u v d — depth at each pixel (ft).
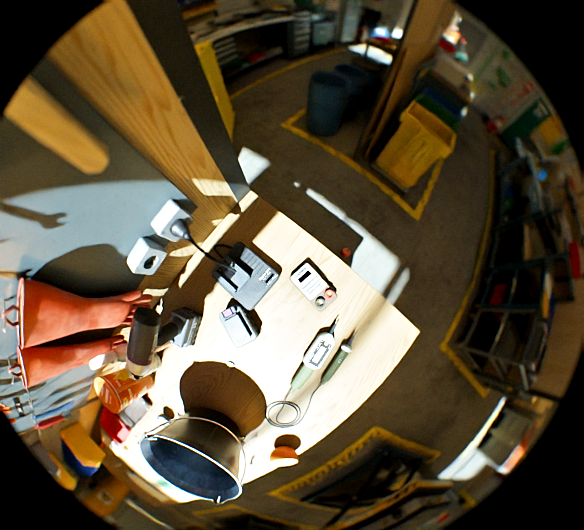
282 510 3.103
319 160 5.181
